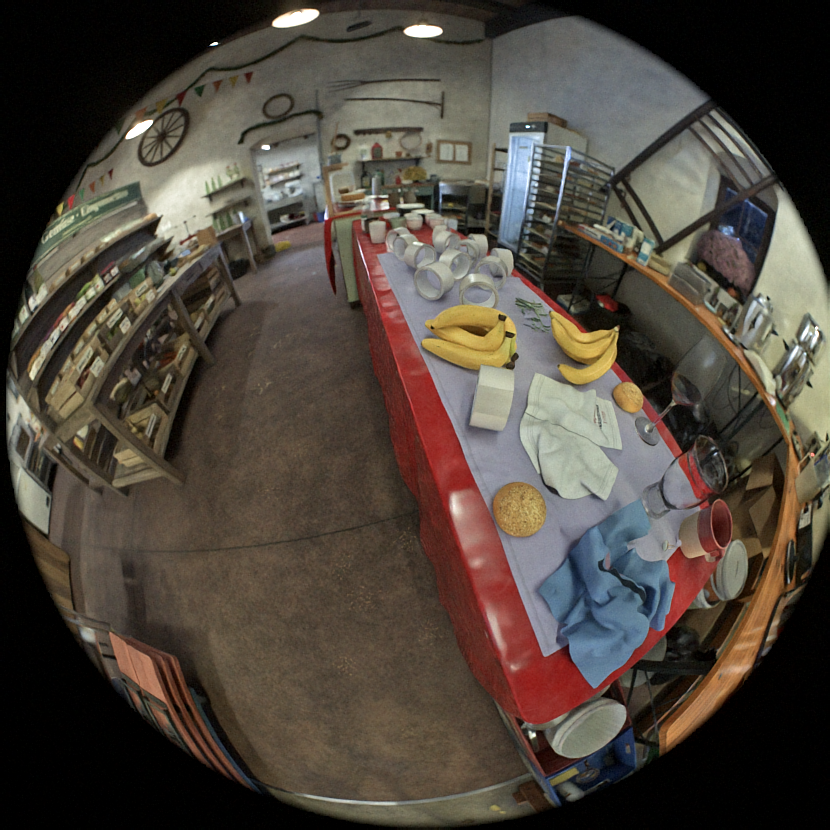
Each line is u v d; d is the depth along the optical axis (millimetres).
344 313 1971
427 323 504
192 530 872
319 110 1621
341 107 1688
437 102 1914
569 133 1219
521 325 577
